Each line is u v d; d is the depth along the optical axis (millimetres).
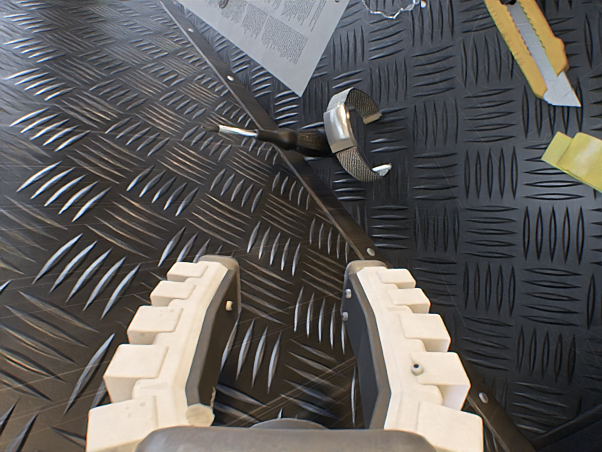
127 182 237
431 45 295
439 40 290
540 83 229
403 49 314
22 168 198
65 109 255
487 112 269
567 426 239
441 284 306
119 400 72
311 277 269
